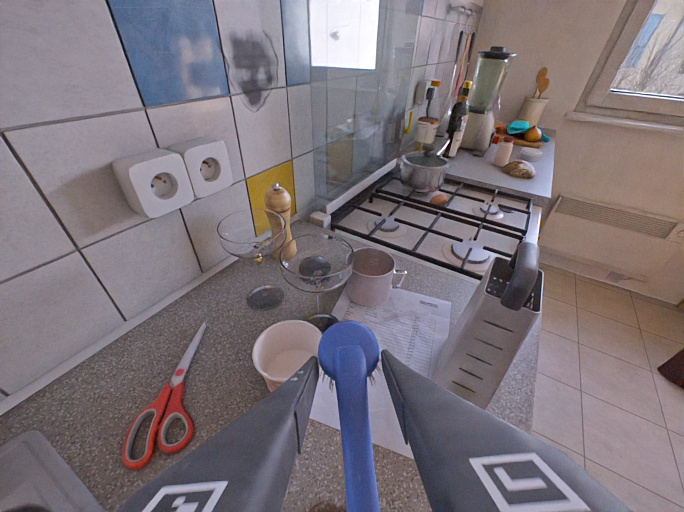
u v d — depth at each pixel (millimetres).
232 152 545
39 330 384
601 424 1289
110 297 451
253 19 488
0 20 273
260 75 539
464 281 624
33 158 323
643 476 1139
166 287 525
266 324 510
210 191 489
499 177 1107
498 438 87
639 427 1286
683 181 1607
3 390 374
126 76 369
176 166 425
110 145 380
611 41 1493
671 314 1846
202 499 73
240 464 86
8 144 306
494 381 360
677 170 1596
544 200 996
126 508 73
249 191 616
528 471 72
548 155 1353
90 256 405
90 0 318
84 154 360
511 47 1678
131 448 353
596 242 1898
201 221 540
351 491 146
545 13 1541
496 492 67
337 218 814
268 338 422
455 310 556
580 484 67
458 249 755
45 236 355
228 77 484
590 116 1621
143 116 400
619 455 1194
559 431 1257
